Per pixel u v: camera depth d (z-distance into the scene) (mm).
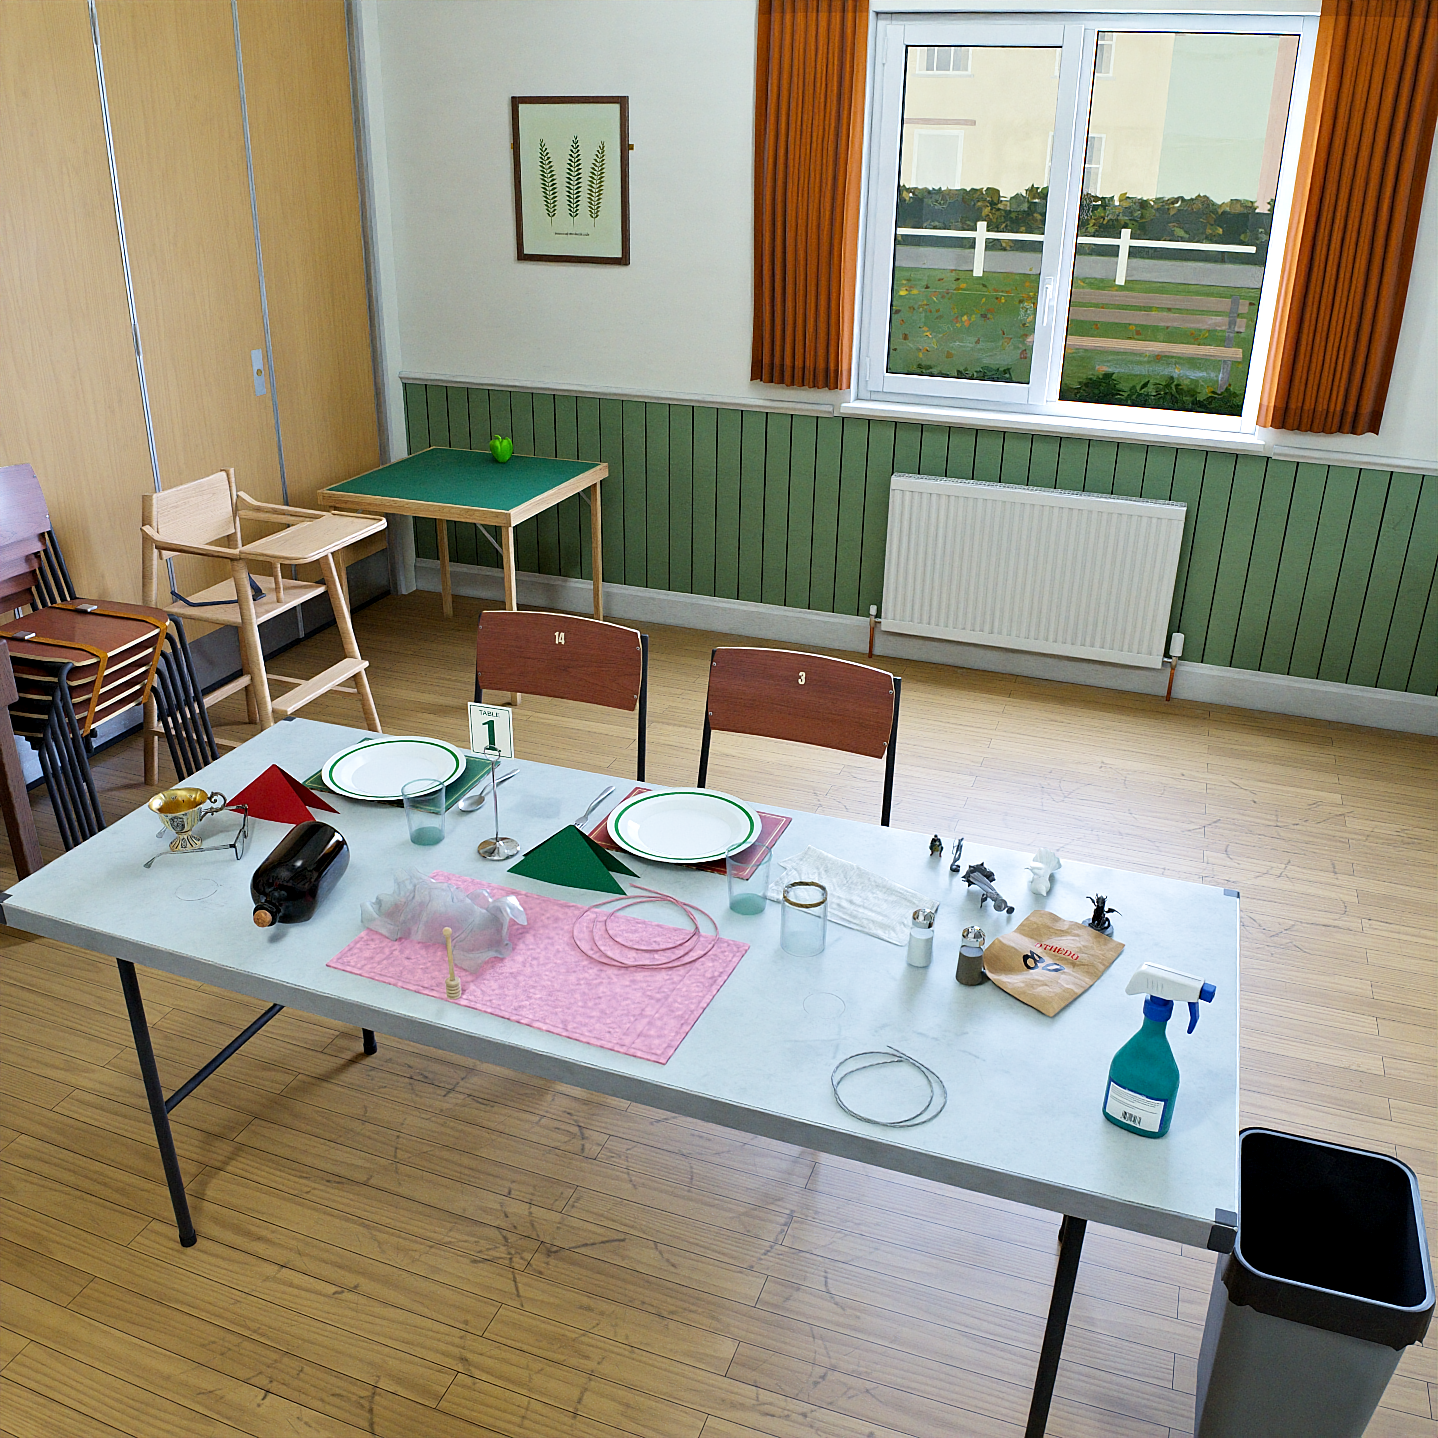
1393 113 3695
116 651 3173
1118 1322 2163
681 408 4913
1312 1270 1990
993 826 3763
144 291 3965
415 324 5176
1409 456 4101
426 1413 1988
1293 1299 1675
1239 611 4475
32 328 3591
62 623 3303
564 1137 2566
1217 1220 1412
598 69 4534
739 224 4575
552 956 1859
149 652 3329
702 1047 1684
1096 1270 2267
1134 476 4426
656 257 4727
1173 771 4107
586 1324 2152
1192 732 4383
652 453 5025
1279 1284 1675
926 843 2182
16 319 3535
